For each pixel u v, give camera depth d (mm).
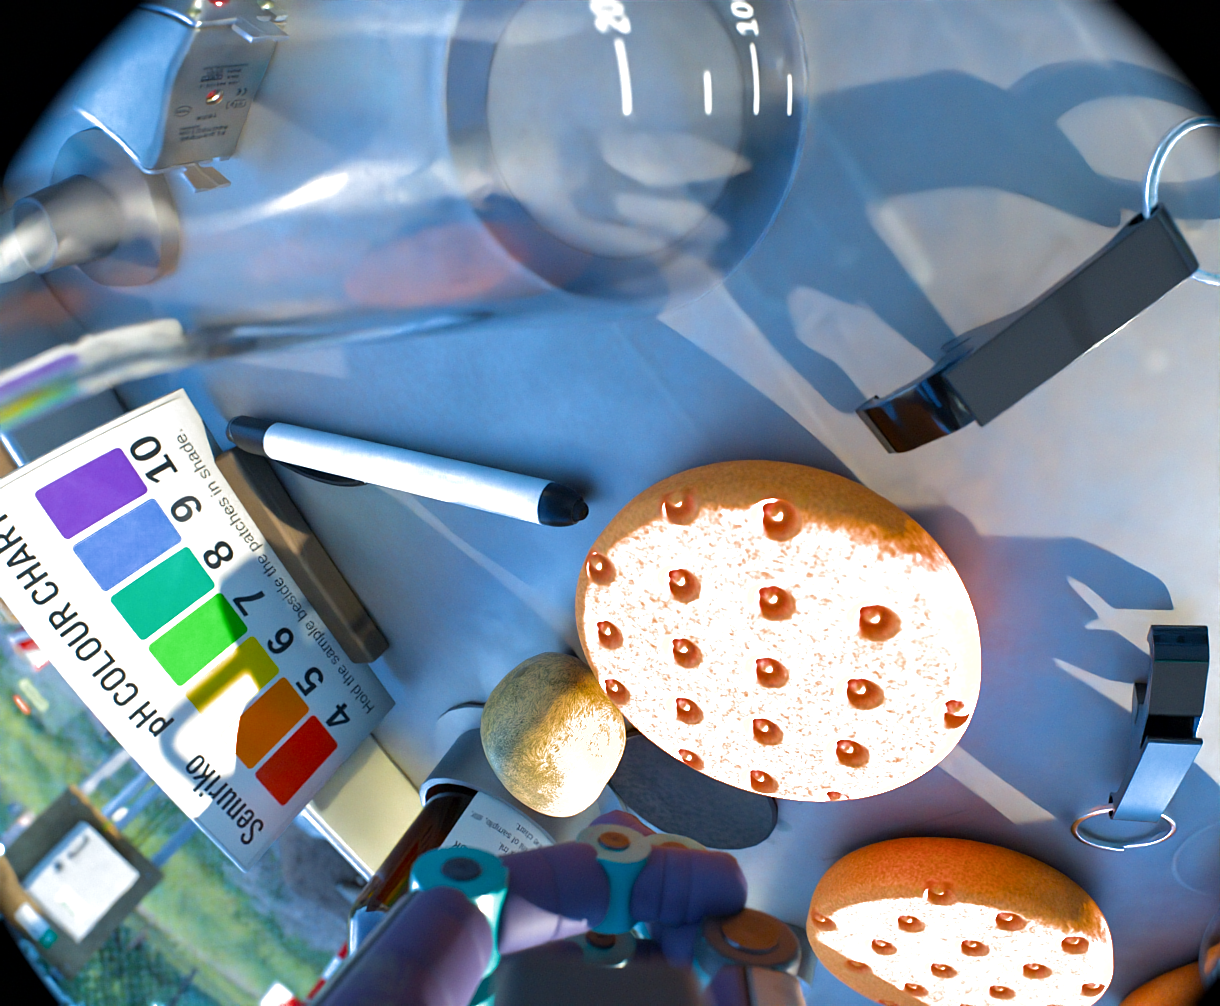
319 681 250
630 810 262
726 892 105
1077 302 95
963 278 112
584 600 164
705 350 141
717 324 136
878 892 185
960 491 135
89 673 181
